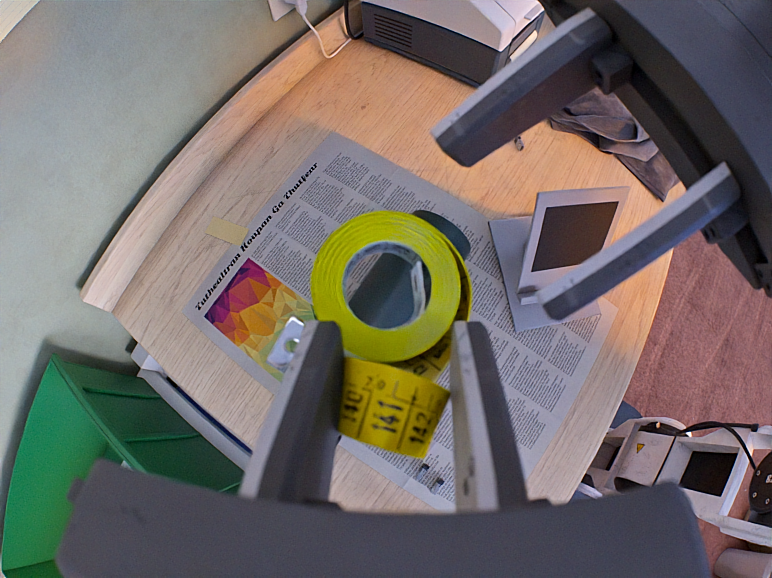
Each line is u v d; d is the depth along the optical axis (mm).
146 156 381
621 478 596
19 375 308
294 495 58
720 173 61
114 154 334
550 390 380
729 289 1339
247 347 398
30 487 315
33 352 326
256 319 407
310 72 513
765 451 1093
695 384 1228
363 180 453
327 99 495
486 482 57
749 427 364
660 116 85
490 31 385
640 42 63
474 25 389
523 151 465
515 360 390
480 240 429
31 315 307
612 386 379
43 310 325
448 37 431
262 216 442
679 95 64
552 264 360
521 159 461
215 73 399
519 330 393
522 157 462
